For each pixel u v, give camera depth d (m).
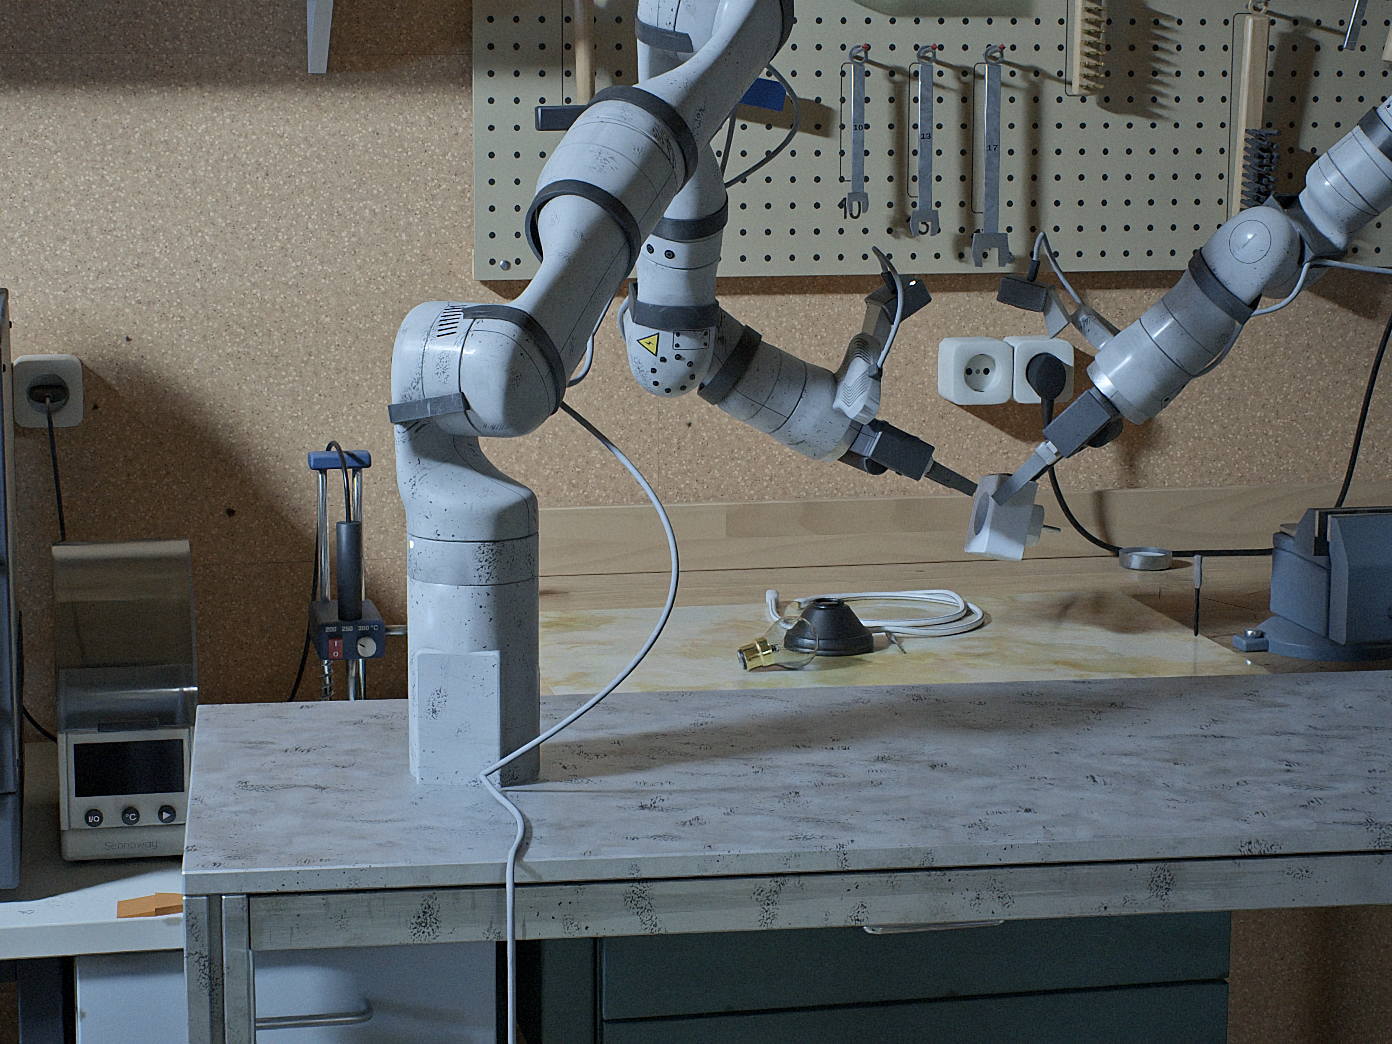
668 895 1.884
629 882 1.880
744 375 2.485
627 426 2.993
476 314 2.003
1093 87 2.963
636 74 2.911
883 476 3.059
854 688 2.349
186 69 2.845
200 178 2.864
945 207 2.999
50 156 2.831
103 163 2.843
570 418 2.979
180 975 2.365
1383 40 3.069
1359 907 3.254
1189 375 2.561
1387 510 2.572
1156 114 3.030
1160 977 2.558
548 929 1.877
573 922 1.878
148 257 2.866
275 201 2.883
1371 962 3.268
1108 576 2.990
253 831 1.926
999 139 2.966
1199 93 3.036
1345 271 3.130
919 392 3.052
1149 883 1.931
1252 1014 3.248
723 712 2.265
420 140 2.903
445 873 1.859
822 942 2.486
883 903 1.906
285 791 2.027
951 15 2.968
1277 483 3.152
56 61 2.818
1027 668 2.550
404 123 2.897
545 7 2.881
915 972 2.509
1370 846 1.947
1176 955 2.557
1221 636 2.698
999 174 3.005
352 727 2.212
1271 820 1.962
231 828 1.933
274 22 2.855
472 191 2.922
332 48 2.870
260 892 1.845
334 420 2.930
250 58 2.856
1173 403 3.113
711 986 2.472
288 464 2.927
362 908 1.857
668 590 2.908
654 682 2.490
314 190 2.889
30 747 2.889
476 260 2.907
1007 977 2.527
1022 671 2.538
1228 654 2.609
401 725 2.219
